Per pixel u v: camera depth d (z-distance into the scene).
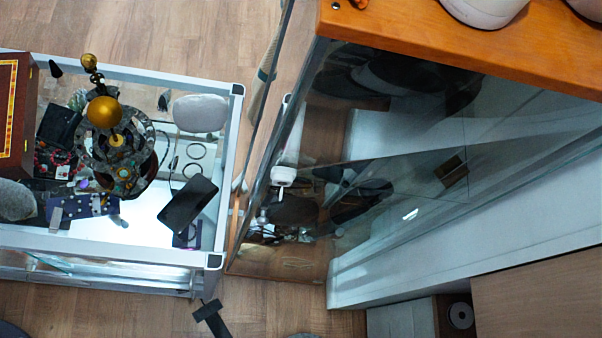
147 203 1.512
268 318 1.814
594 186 0.618
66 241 0.916
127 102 2.019
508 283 0.794
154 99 2.059
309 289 1.902
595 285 0.606
